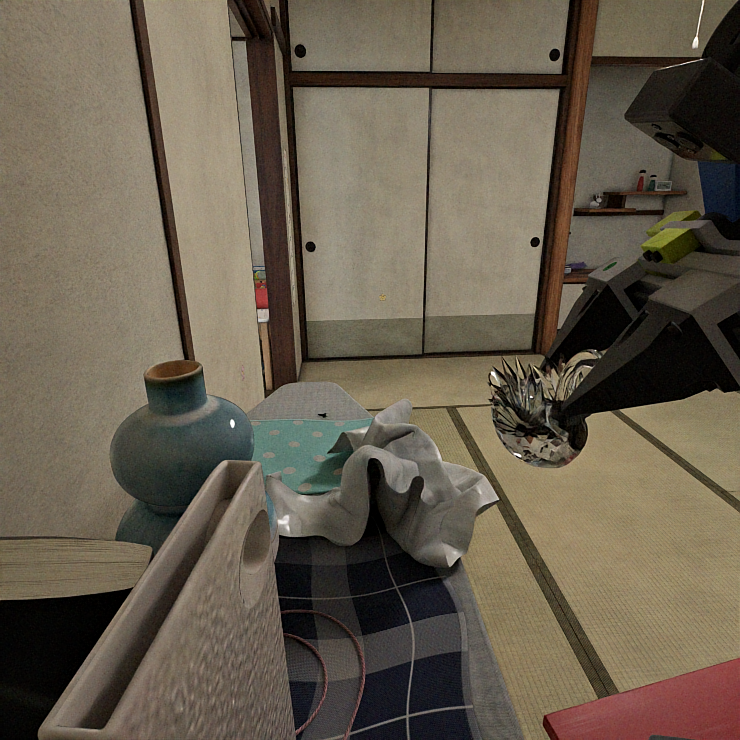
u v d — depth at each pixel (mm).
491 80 2962
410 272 3350
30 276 429
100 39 576
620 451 2233
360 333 3475
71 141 504
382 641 394
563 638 1300
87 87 541
